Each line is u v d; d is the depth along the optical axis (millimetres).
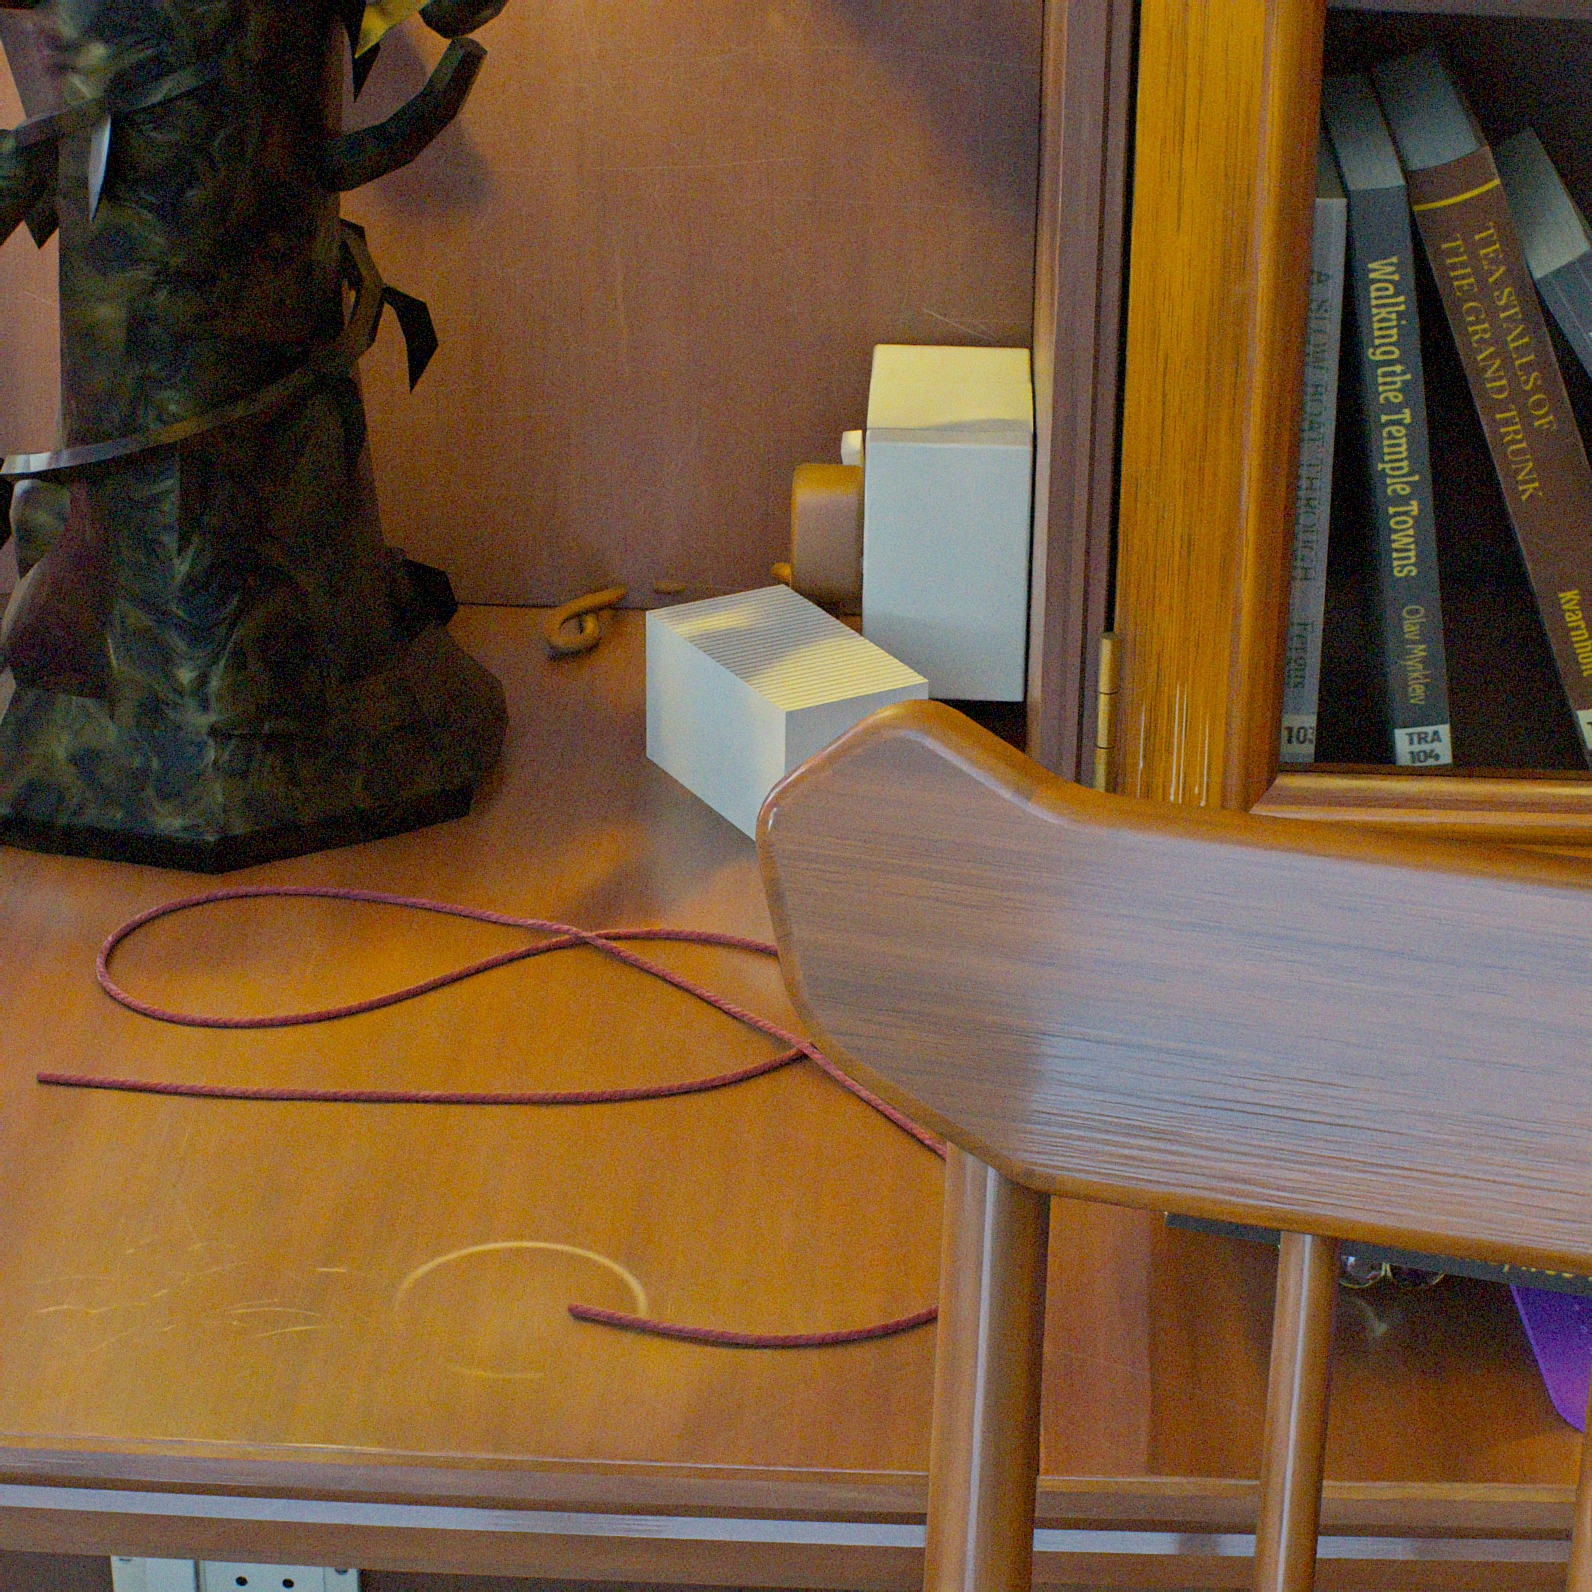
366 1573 1563
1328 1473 905
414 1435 915
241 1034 1094
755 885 1185
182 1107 1056
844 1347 953
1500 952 747
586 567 1379
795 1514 906
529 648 1351
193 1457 908
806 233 1325
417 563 1262
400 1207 1010
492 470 1366
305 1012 1101
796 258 1329
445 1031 1098
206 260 1151
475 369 1350
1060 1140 776
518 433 1359
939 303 1333
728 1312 967
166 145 1137
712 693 1219
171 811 1184
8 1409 920
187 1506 912
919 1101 783
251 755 1191
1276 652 1109
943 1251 792
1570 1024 745
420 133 1153
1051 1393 935
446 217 1328
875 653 1220
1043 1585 910
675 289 1335
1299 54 1035
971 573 1260
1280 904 758
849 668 1209
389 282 1338
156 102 1125
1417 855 751
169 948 1141
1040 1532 906
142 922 1155
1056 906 770
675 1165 1032
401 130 1153
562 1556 912
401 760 1212
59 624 1209
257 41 1118
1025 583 1261
